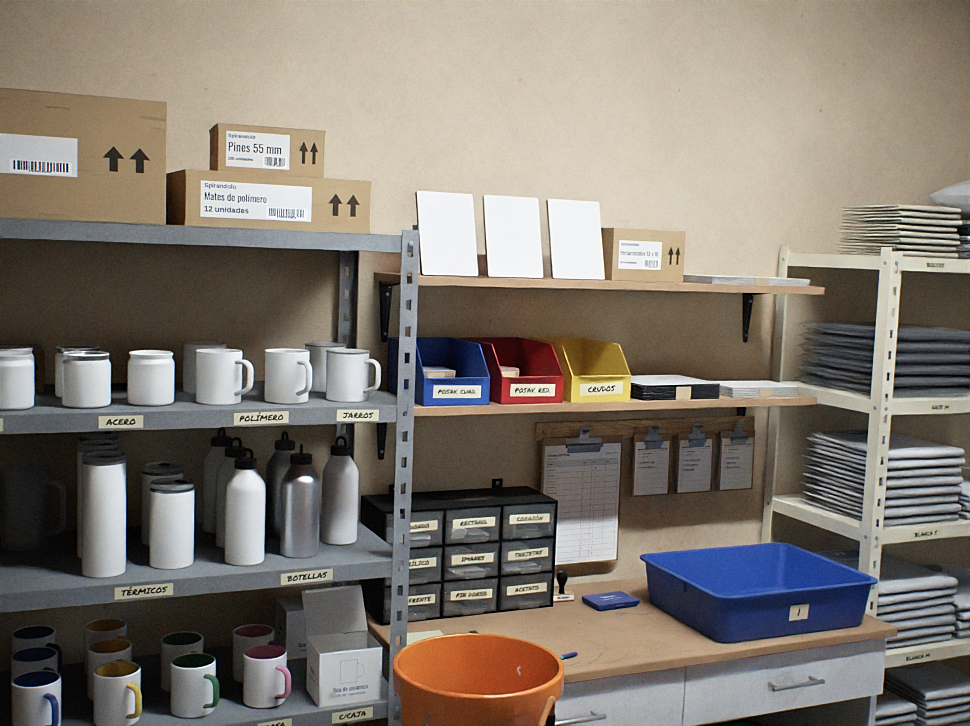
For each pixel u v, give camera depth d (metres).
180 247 2.306
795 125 2.923
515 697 1.574
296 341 2.428
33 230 1.802
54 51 2.169
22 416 1.825
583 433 2.738
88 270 2.237
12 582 1.901
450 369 2.479
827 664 2.465
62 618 2.286
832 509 2.809
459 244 2.354
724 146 2.837
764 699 2.400
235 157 2.034
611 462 2.764
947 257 2.657
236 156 2.035
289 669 2.292
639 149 2.735
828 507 2.822
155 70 2.250
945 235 2.644
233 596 2.429
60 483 2.102
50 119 1.828
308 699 2.145
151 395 1.953
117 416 1.886
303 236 1.987
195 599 2.395
